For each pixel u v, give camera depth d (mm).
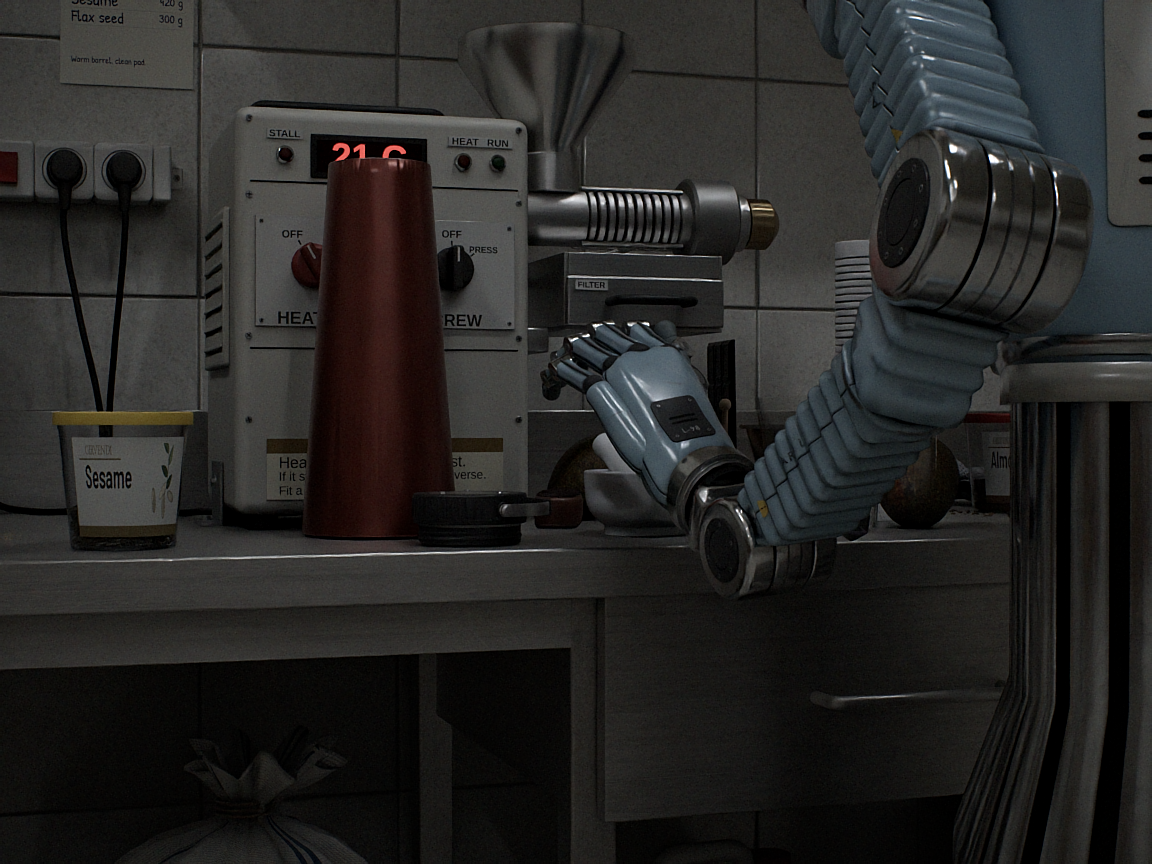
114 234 1754
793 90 1983
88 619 1193
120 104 1755
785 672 1330
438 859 1789
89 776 1746
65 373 1739
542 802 1892
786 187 1980
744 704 1320
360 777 1831
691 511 1160
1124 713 1016
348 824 1827
